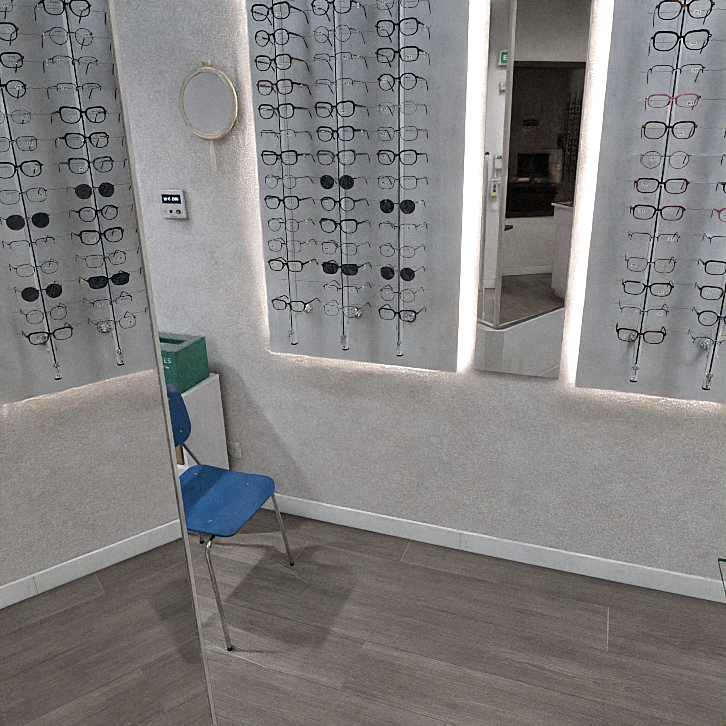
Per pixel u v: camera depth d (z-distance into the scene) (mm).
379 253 2319
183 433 2498
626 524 2435
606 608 2381
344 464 2818
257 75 2249
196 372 2732
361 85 2132
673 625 2289
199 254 2708
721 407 2159
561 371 2319
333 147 2242
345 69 2132
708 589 2389
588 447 2383
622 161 1930
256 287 2663
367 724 1933
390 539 2818
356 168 2239
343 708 1989
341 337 2304
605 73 1941
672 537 2385
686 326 2027
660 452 2290
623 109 1880
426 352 2388
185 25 2374
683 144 1855
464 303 2362
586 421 2350
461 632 2285
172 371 2615
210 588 2531
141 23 2435
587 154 2039
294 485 2964
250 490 2391
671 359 2079
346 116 2024
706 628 2269
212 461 2894
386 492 2789
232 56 2351
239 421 2949
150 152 2621
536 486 2517
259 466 3001
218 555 2730
